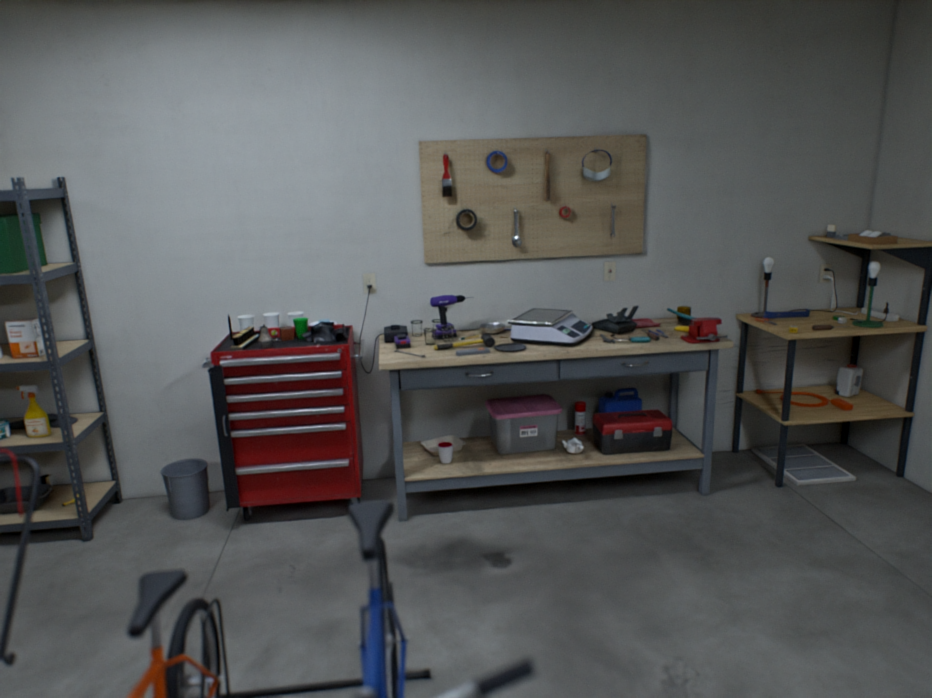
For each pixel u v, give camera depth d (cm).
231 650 272.4
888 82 393.6
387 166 374.7
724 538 341.0
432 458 385.9
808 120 395.3
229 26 348.6
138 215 366.4
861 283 420.8
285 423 354.2
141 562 337.2
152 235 369.7
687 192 397.8
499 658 262.8
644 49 374.9
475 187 380.7
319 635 279.4
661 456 378.6
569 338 354.0
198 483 375.3
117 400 390.1
